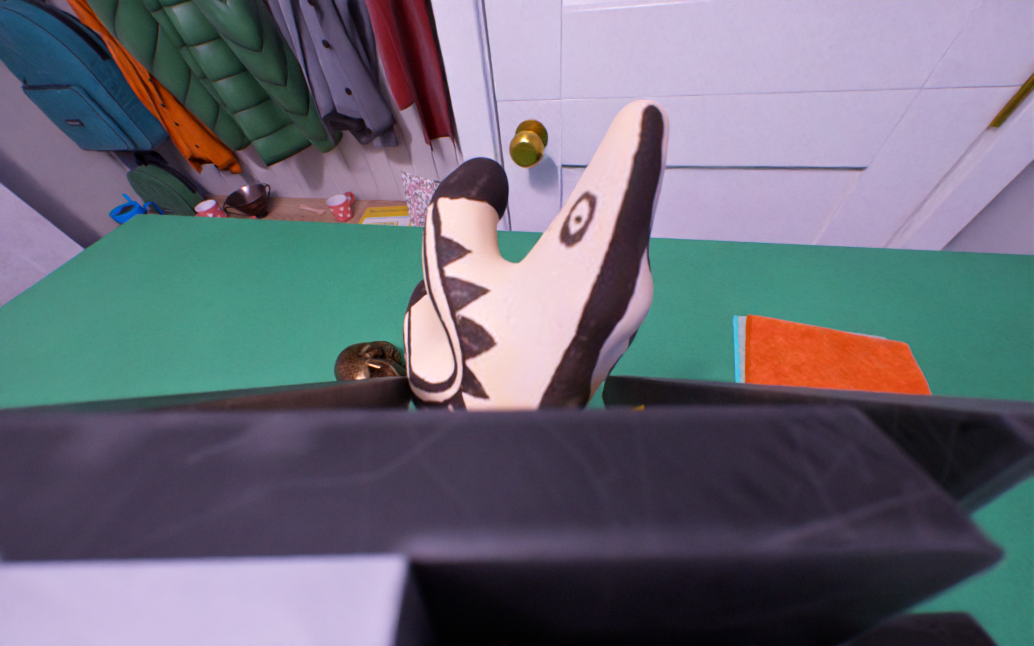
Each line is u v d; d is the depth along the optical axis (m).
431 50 0.926
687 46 0.436
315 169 1.388
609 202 0.072
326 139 1.133
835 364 0.360
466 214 0.097
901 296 0.419
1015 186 0.618
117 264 0.618
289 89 0.982
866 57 0.411
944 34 0.385
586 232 0.074
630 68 0.464
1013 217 0.630
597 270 0.074
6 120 1.196
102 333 0.510
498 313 0.087
